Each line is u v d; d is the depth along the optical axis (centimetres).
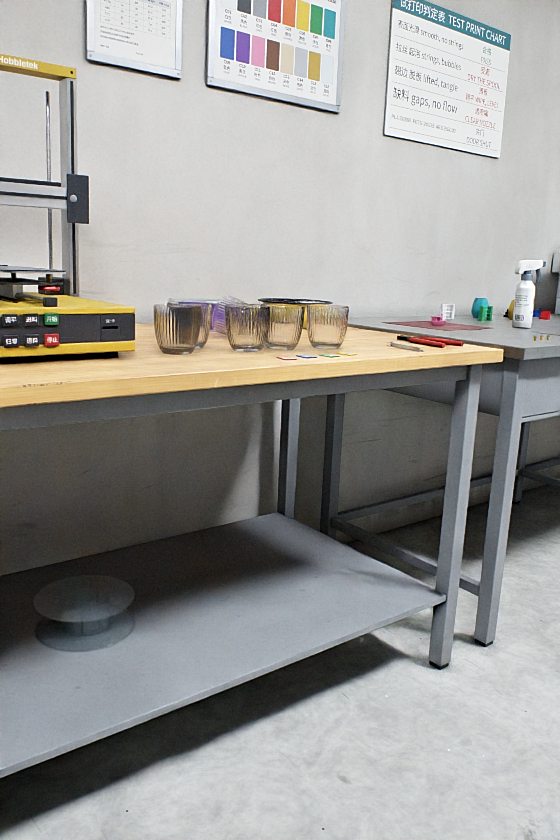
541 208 275.5
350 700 154.9
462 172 242.9
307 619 149.8
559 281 268.8
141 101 167.8
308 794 126.6
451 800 126.3
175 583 163.8
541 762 137.0
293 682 160.8
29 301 117.7
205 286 188.9
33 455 168.7
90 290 169.4
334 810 123.0
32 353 106.3
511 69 248.4
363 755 137.4
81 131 160.5
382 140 217.4
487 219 256.2
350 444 235.0
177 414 191.4
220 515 207.3
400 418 248.0
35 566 174.6
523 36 249.0
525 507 286.6
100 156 164.4
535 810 124.4
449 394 180.4
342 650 175.1
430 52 221.5
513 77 249.9
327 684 160.6
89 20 155.5
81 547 181.4
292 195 200.6
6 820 117.3
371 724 147.0
